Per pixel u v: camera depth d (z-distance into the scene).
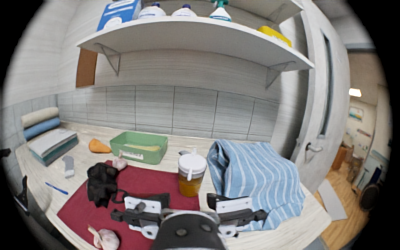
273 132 0.574
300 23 0.331
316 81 0.303
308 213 0.158
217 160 0.405
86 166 0.284
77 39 0.331
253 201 0.245
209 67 0.470
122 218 0.079
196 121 0.541
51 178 0.138
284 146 0.608
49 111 0.286
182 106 0.519
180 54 0.448
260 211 0.094
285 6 0.195
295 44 0.402
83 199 0.162
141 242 0.128
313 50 0.259
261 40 0.241
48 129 0.285
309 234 0.091
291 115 0.544
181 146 0.569
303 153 0.418
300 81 0.478
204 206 0.252
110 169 0.269
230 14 0.374
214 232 0.054
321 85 0.309
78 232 0.072
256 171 0.274
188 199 0.271
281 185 0.252
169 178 0.345
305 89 0.492
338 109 0.361
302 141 0.404
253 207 0.227
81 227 0.089
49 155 0.185
